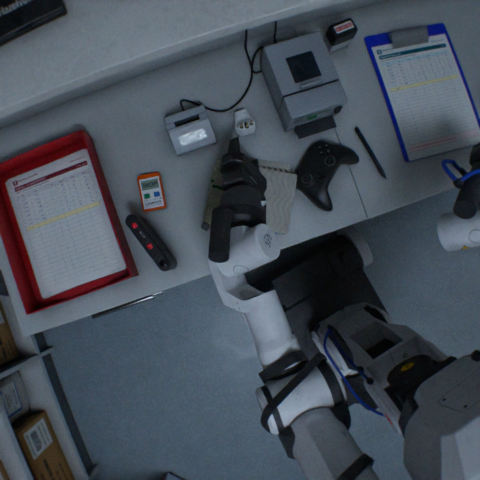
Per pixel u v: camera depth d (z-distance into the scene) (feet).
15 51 1.457
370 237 5.778
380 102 3.009
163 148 2.995
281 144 2.994
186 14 1.460
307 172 2.867
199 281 5.755
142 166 2.989
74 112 3.013
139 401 5.670
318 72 2.667
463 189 1.918
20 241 2.951
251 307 2.133
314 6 1.496
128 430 5.648
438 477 1.293
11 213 2.962
